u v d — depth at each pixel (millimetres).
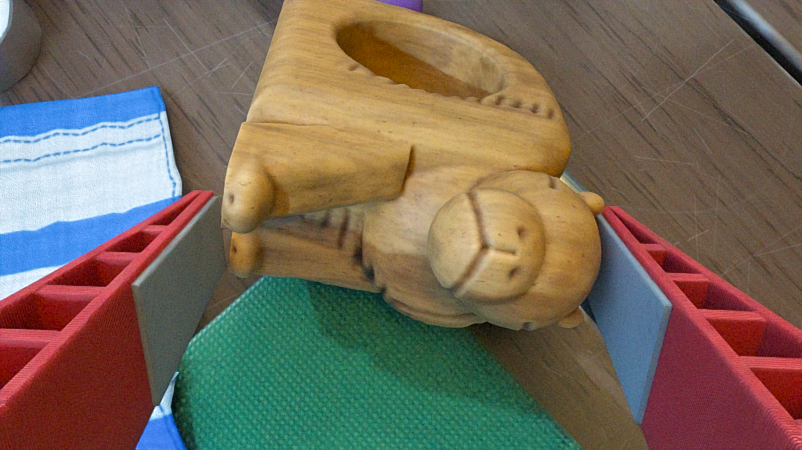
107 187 183
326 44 132
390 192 117
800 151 196
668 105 199
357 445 146
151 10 203
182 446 143
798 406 75
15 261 181
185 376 149
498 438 147
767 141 197
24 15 191
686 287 94
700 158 195
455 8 205
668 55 203
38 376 66
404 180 119
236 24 202
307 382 149
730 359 73
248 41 201
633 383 99
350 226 127
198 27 202
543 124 128
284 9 149
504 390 150
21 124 190
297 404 148
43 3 202
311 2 149
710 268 187
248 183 95
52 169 187
